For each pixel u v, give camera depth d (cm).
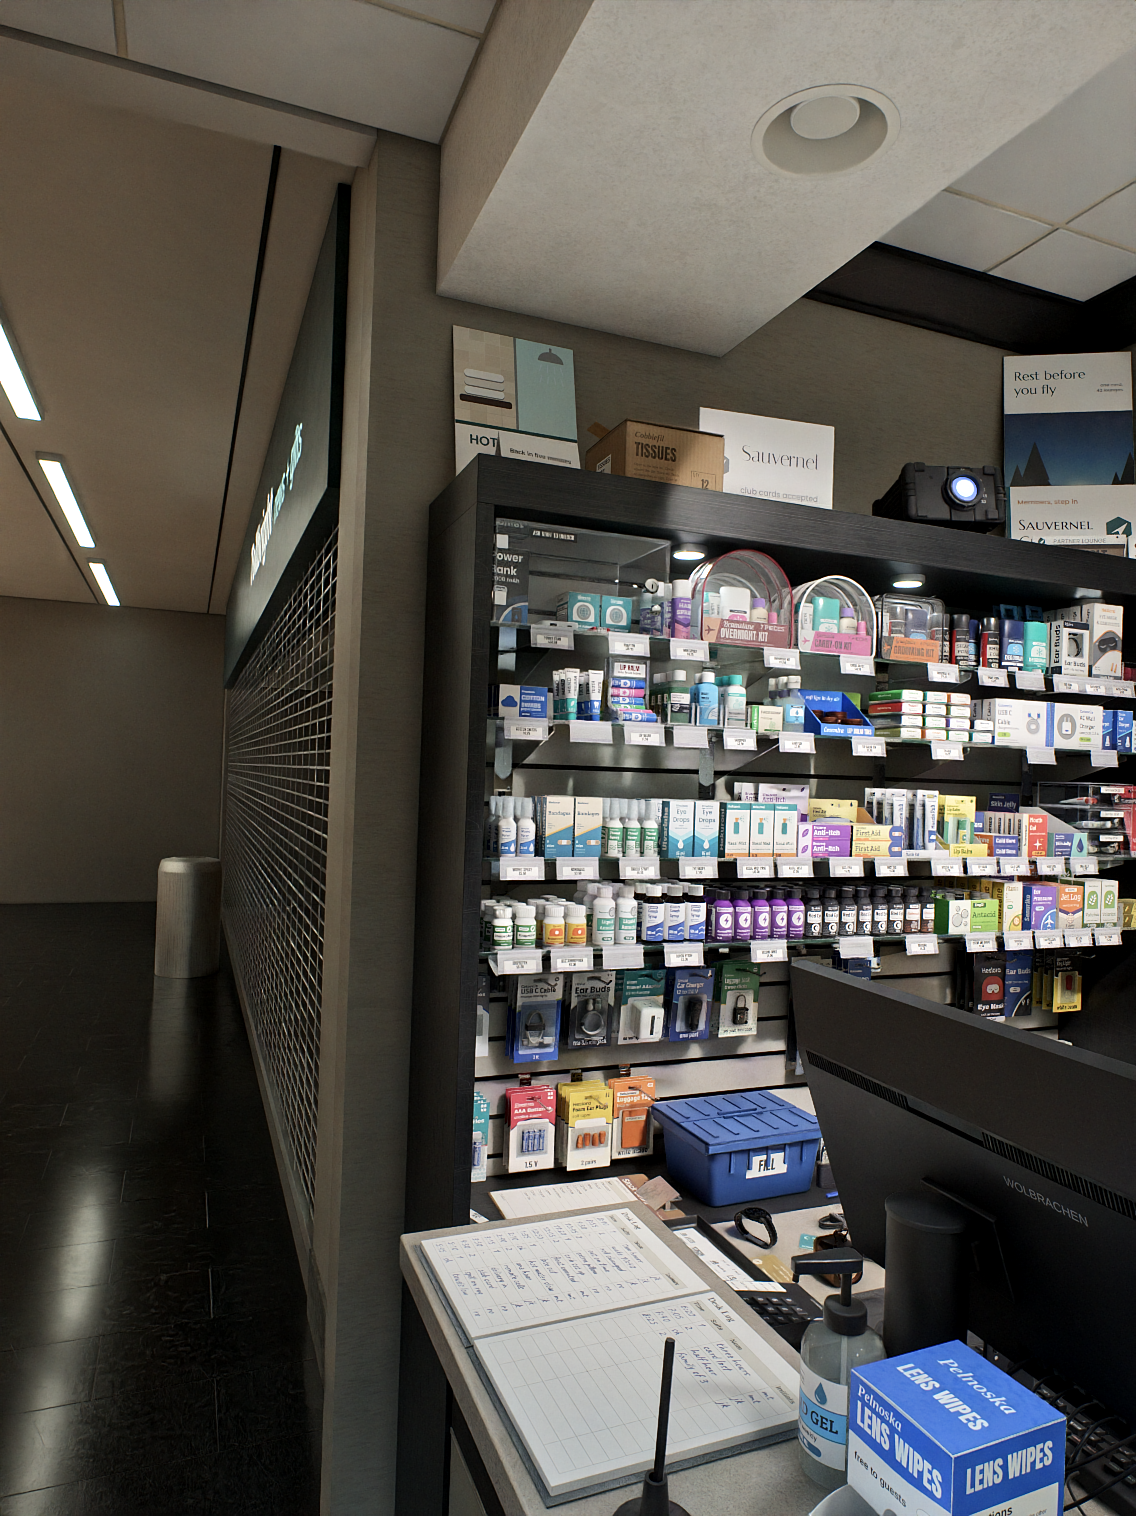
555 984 175.2
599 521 162.1
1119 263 216.7
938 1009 97.4
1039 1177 84.4
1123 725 210.0
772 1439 83.3
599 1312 100.9
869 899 187.8
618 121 133.7
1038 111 128.8
